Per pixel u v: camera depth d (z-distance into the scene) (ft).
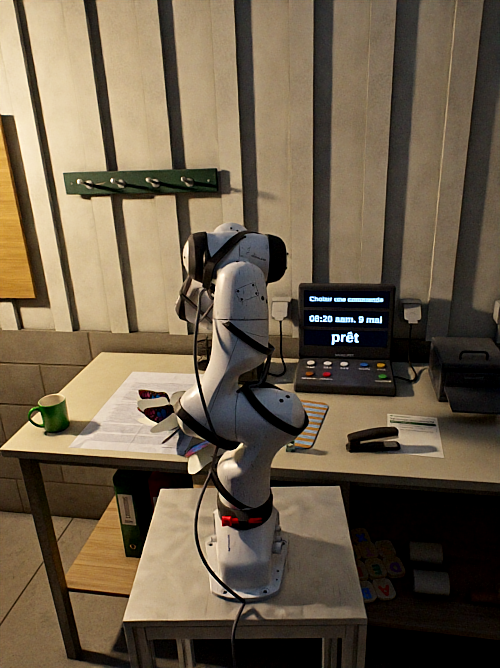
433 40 5.245
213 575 3.229
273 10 5.370
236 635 3.282
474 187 5.694
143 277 6.720
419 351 6.422
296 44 5.389
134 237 6.536
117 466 4.974
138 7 5.495
